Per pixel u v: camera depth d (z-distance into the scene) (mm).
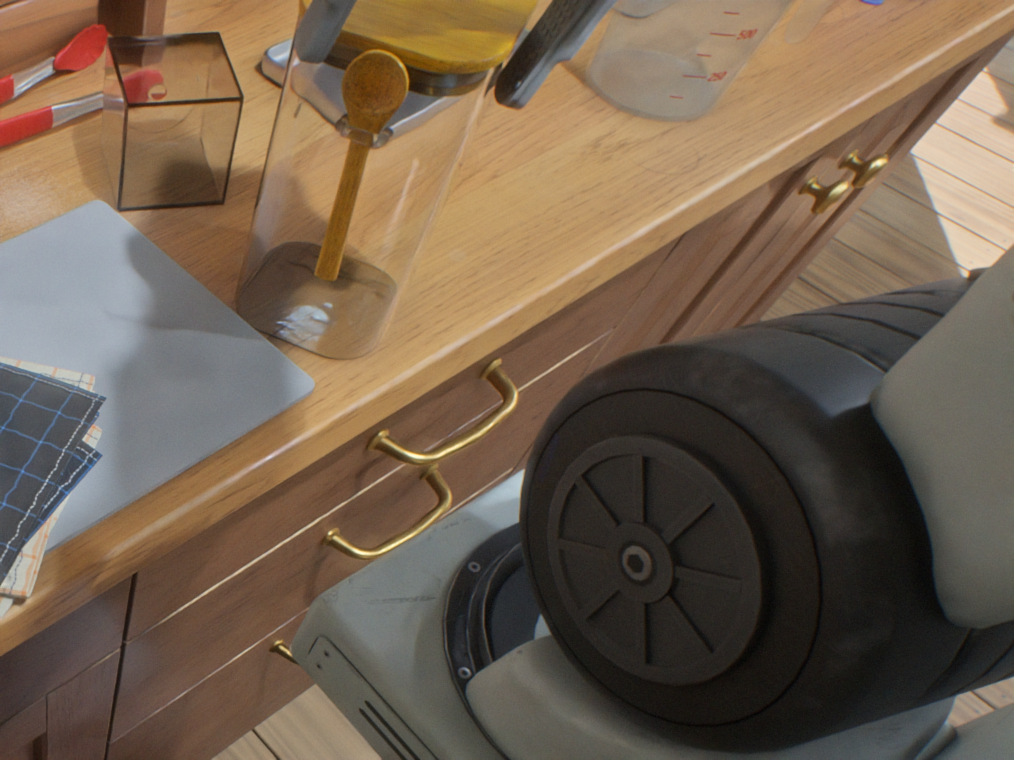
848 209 1111
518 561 373
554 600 297
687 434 233
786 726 228
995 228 1980
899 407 196
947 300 235
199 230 615
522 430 941
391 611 361
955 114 2195
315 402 537
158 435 517
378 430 672
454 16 412
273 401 531
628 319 869
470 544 378
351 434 565
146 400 530
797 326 235
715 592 234
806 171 866
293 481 644
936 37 746
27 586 453
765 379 215
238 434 518
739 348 226
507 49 399
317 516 737
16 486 481
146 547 502
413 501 887
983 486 184
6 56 673
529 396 858
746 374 218
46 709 688
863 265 1915
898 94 751
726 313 1155
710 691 246
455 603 361
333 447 563
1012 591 187
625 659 269
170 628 722
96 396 518
